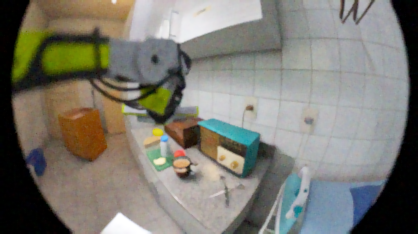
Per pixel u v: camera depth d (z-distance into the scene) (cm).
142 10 75.2
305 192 16.0
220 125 54.0
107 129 196.2
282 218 15.0
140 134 72.0
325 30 31.2
